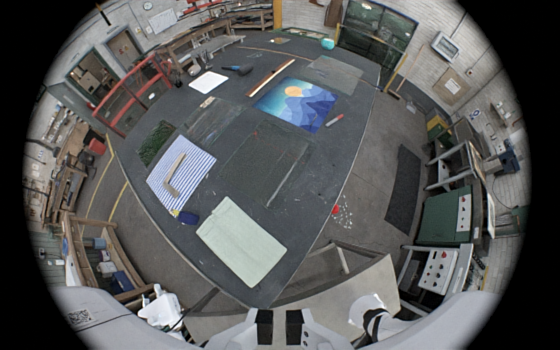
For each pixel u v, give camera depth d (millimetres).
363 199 1337
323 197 512
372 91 734
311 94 698
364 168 1452
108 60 1453
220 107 679
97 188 1464
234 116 654
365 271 457
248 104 680
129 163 599
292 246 458
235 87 741
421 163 1463
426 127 1715
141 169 578
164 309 175
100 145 1612
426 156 1503
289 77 760
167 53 3373
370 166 1459
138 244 1187
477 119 643
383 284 424
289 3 1376
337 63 847
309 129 613
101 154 1712
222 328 380
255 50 949
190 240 466
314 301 429
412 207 1262
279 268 434
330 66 829
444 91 1114
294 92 704
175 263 1145
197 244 462
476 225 374
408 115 1786
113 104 2551
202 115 671
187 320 379
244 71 748
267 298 395
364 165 1464
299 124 623
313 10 1374
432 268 546
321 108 660
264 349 340
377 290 418
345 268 1006
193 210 505
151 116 720
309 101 678
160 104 757
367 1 763
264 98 691
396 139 1593
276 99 685
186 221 430
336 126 620
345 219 1280
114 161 1637
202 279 1103
